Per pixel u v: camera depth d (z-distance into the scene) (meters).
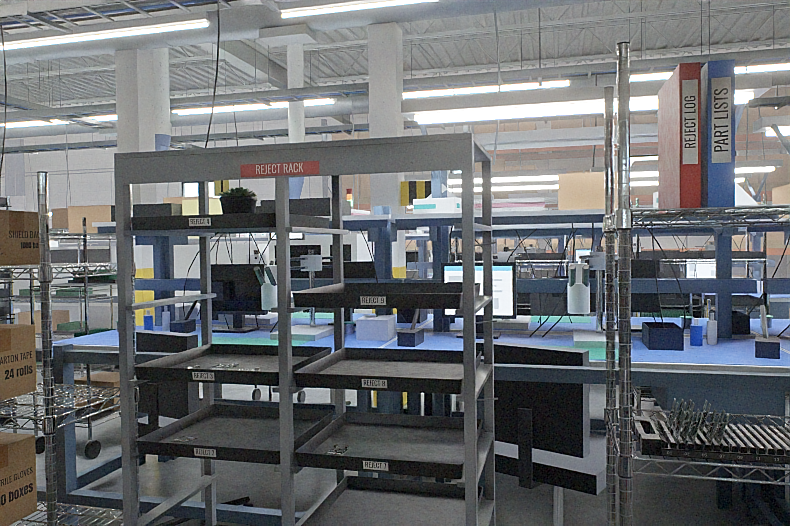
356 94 7.231
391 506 1.691
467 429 1.364
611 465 1.650
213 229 1.590
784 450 1.243
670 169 1.367
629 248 1.274
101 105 7.743
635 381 1.700
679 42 10.121
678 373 1.672
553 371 1.754
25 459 1.968
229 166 1.488
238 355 1.896
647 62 6.163
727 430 1.360
